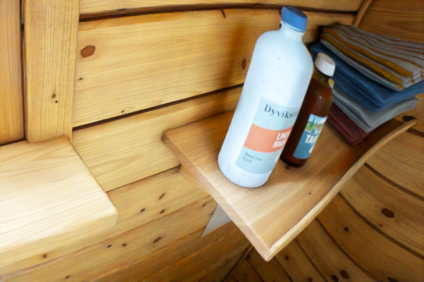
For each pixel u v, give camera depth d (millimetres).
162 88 452
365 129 439
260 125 362
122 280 799
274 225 365
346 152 463
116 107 438
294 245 982
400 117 578
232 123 413
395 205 617
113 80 410
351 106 452
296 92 321
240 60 488
